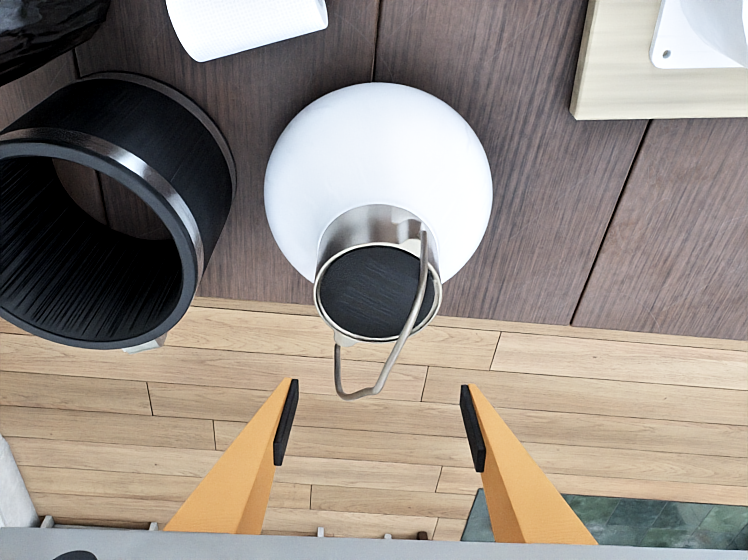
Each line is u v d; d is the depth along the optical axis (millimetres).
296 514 1949
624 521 1953
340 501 1905
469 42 352
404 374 1560
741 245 436
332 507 1925
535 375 1560
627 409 1637
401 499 1897
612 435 1702
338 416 1661
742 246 436
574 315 479
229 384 1587
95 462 1792
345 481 1841
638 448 1736
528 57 357
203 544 76
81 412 1657
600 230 429
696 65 339
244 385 1589
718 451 1742
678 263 446
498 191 411
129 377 1573
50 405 1641
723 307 471
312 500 1903
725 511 1916
